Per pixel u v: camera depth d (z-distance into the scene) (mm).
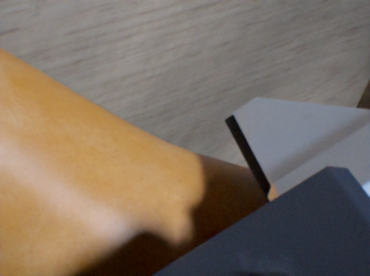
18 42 204
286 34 320
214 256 58
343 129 84
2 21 195
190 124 311
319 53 360
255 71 322
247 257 55
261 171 94
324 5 328
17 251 94
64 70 226
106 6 221
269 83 341
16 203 93
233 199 105
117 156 101
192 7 254
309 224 54
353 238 51
